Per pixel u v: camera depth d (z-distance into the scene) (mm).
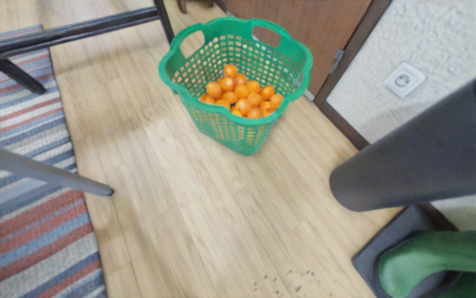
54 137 703
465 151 283
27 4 1100
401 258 539
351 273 566
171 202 628
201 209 624
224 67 785
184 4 1115
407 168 378
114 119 767
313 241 601
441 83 458
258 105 836
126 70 902
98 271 521
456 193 341
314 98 849
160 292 515
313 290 540
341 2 553
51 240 549
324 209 651
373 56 563
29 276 509
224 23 638
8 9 1065
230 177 683
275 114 452
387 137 444
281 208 643
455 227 593
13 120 729
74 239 553
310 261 574
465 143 280
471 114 270
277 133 788
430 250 509
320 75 754
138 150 709
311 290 540
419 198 405
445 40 417
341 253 590
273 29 612
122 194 630
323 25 638
